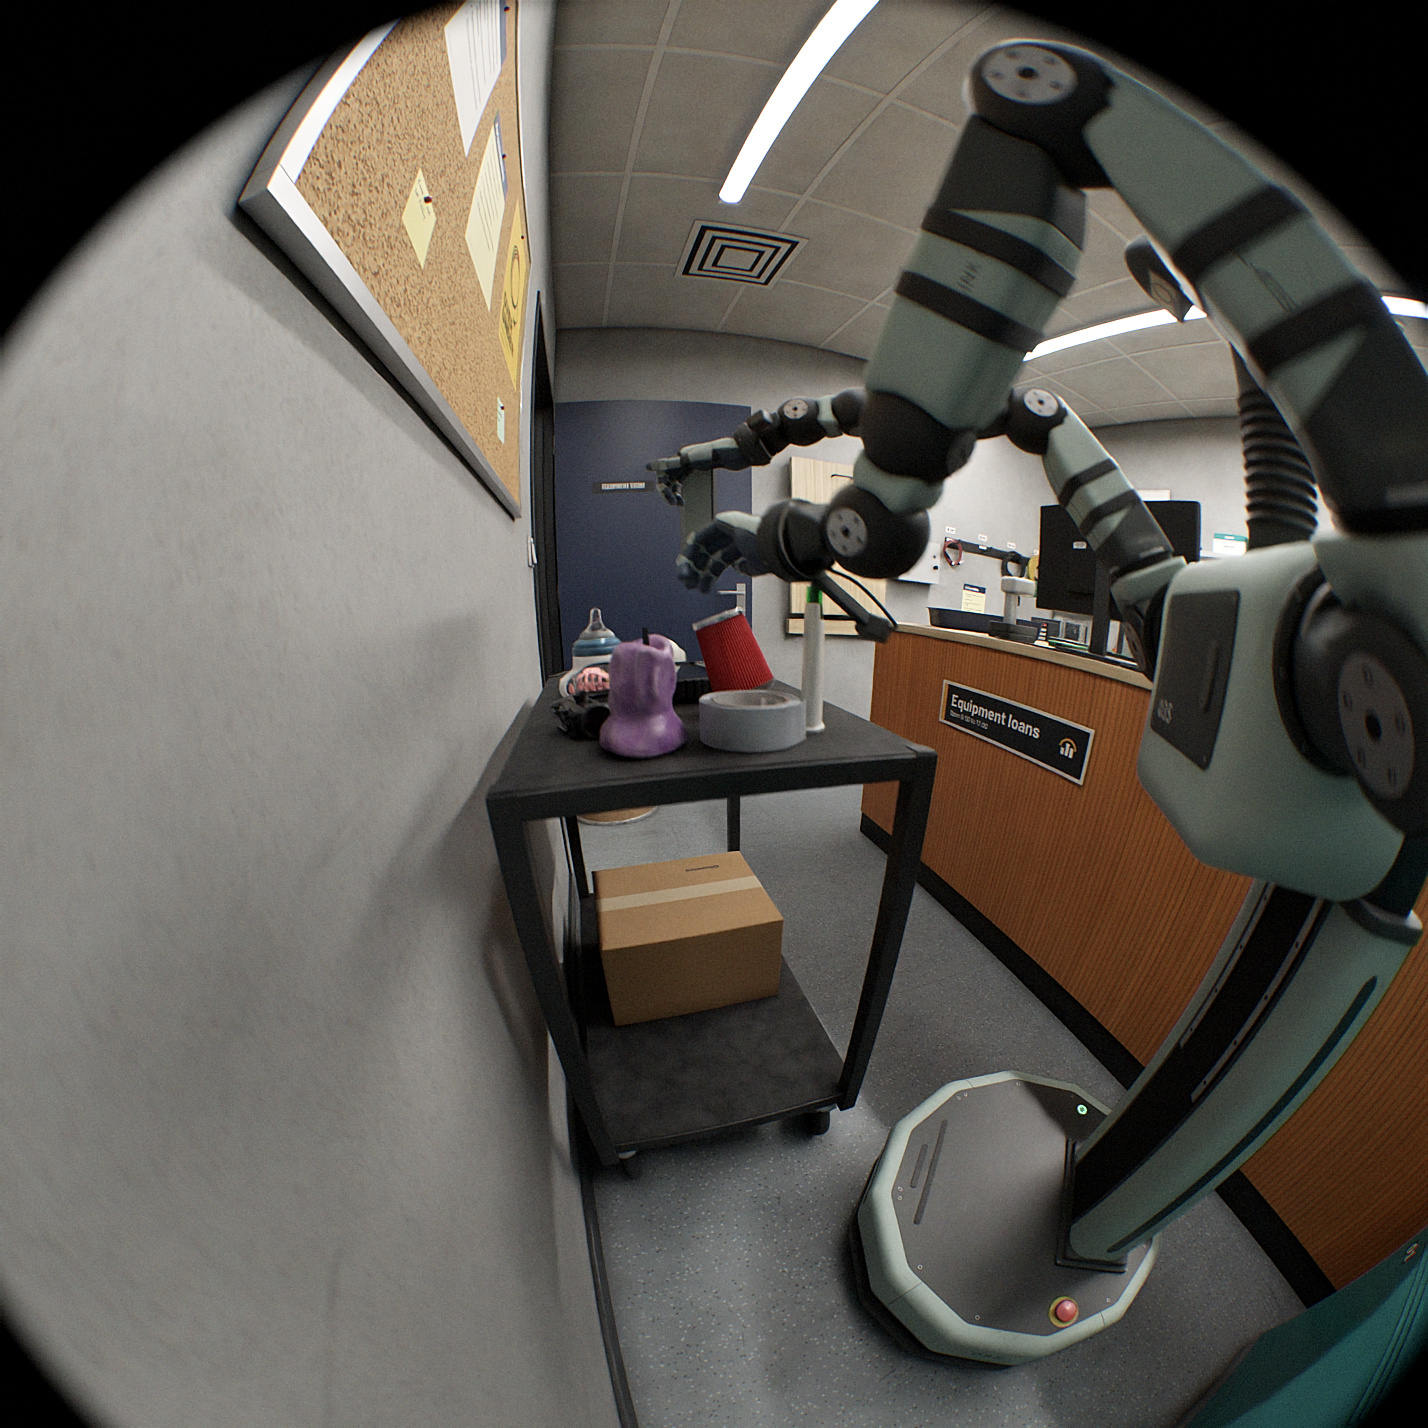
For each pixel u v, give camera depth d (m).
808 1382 0.436
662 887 1.005
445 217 0.158
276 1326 0.062
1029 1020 1.121
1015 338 0.124
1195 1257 0.419
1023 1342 0.315
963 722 1.394
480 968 0.481
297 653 0.185
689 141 0.431
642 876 1.044
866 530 0.246
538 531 1.991
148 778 0.088
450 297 0.252
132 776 0.080
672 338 1.738
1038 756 1.119
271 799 0.166
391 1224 0.172
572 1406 0.250
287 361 0.104
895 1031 1.143
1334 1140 0.284
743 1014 0.945
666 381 1.859
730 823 1.337
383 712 0.303
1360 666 0.074
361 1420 0.060
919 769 0.506
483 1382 0.160
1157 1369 0.254
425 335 0.233
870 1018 0.677
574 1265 0.493
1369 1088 0.246
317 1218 0.120
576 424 1.763
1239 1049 0.267
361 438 0.209
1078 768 0.995
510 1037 0.542
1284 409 0.053
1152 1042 0.791
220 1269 0.056
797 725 0.514
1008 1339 0.326
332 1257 0.115
